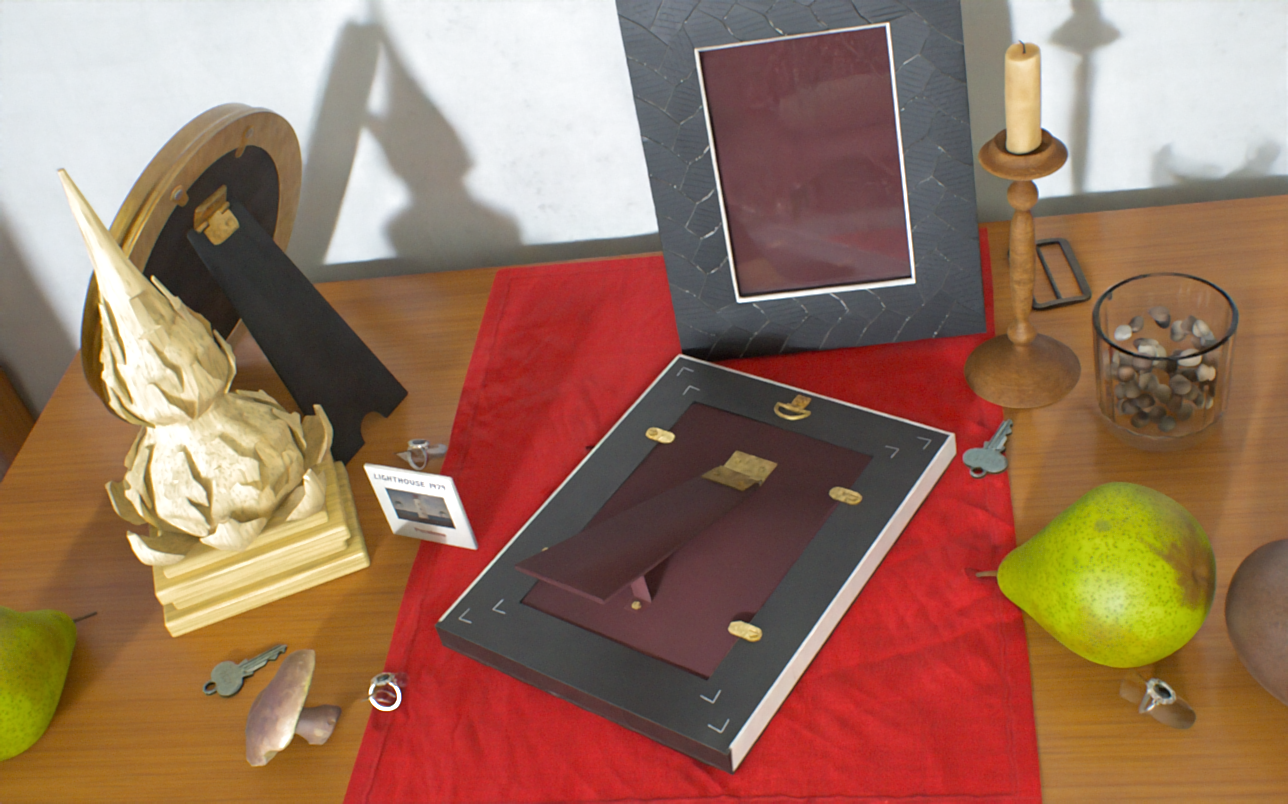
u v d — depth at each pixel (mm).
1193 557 628
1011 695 666
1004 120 906
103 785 720
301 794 695
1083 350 820
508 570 751
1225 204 890
